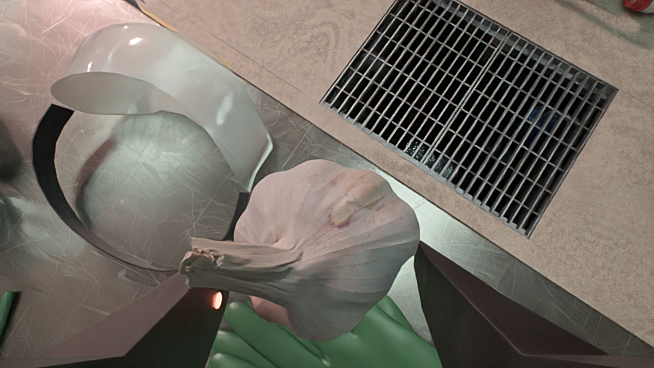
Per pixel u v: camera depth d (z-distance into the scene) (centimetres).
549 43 128.3
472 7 132.1
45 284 29.1
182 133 31.1
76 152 31.2
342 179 10.8
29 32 33.6
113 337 7.4
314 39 132.0
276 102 31.4
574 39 128.2
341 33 132.1
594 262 113.7
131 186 30.4
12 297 28.6
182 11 136.3
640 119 121.8
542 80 139.5
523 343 7.2
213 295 10.6
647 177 118.1
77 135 31.5
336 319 10.6
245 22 134.4
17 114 32.0
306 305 10.1
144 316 8.1
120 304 28.6
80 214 30.1
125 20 33.5
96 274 29.1
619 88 124.2
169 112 31.6
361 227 10.1
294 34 132.7
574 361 5.7
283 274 9.5
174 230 29.6
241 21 134.5
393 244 10.3
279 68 130.3
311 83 128.8
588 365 5.4
